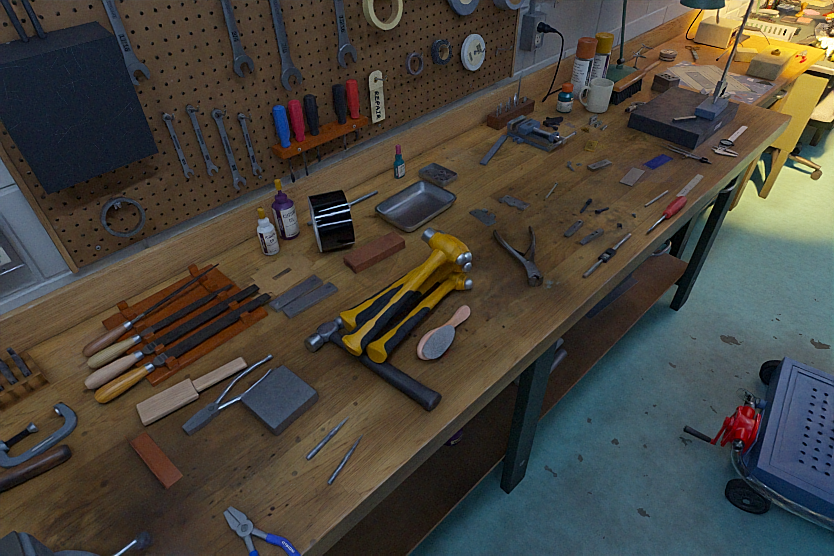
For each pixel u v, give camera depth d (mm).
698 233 2760
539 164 1573
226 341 1071
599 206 1402
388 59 1356
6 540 652
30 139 834
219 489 838
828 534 1620
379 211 1355
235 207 1278
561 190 1464
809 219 2831
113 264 1124
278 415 909
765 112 1800
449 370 1005
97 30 846
